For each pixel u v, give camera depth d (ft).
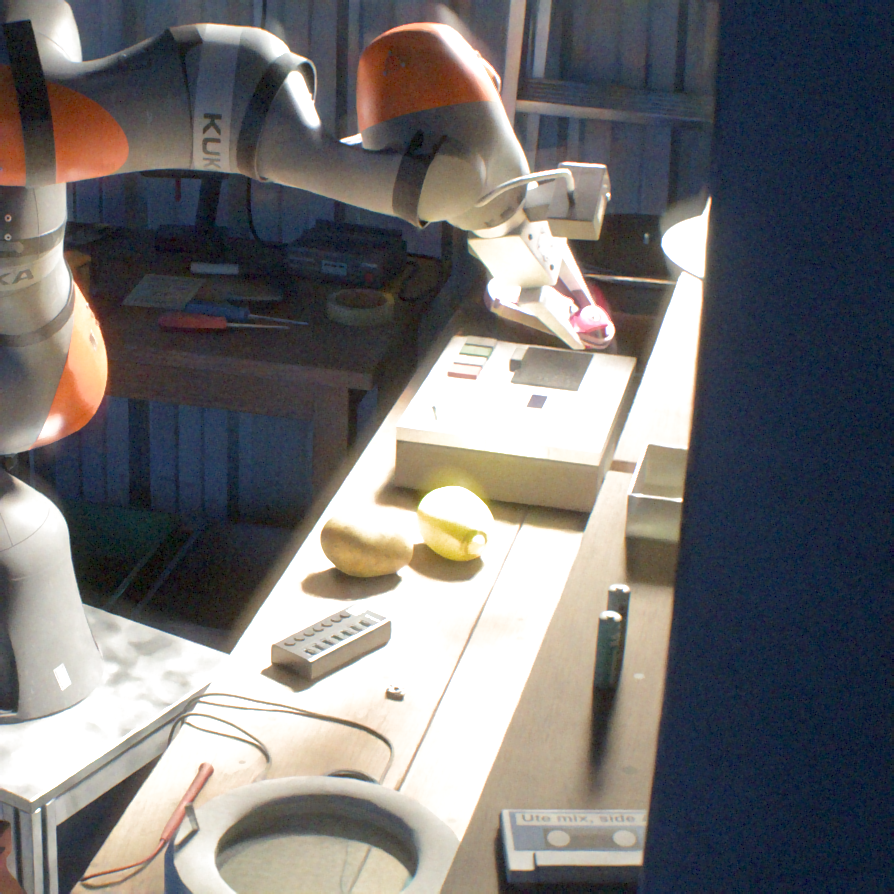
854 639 1.597
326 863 5.922
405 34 6.412
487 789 4.177
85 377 7.612
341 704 6.711
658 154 11.494
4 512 7.777
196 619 12.515
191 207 12.560
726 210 1.507
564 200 6.668
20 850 7.587
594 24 11.339
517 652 6.995
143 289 11.406
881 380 1.514
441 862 4.184
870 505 1.553
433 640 7.076
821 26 1.433
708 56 11.189
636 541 5.161
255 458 13.049
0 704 7.959
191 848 4.246
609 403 8.161
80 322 7.492
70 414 7.684
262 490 13.116
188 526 13.177
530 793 4.160
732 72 1.468
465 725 6.584
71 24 6.700
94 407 7.783
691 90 11.377
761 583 1.607
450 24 11.632
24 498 7.898
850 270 1.492
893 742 1.617
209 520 12.633
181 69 6.434
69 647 7.999
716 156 1.503
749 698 1.646
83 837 11.130
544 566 7.554
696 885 1.725
